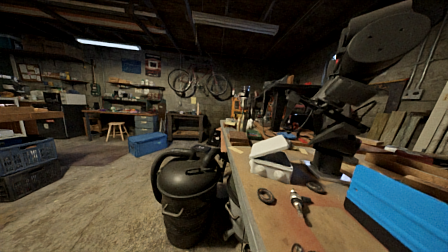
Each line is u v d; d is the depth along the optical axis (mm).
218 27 1953
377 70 155
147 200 1070
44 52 2193
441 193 236
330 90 157
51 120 2217
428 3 1039
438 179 270
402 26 124
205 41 2417
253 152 289
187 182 642
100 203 1005
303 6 1443
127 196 1097
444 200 233
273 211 180
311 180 270
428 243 112
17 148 969
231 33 2087
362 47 144
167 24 1974
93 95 2680
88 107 2555
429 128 949
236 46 2524
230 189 767
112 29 1699
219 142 2625
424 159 378
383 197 146
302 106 2142
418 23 118
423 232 115
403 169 325
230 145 469
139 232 808
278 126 733
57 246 702
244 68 3004
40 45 2192
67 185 1175
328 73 383
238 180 250
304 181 264
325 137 223
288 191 227
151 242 756
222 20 1315
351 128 200
